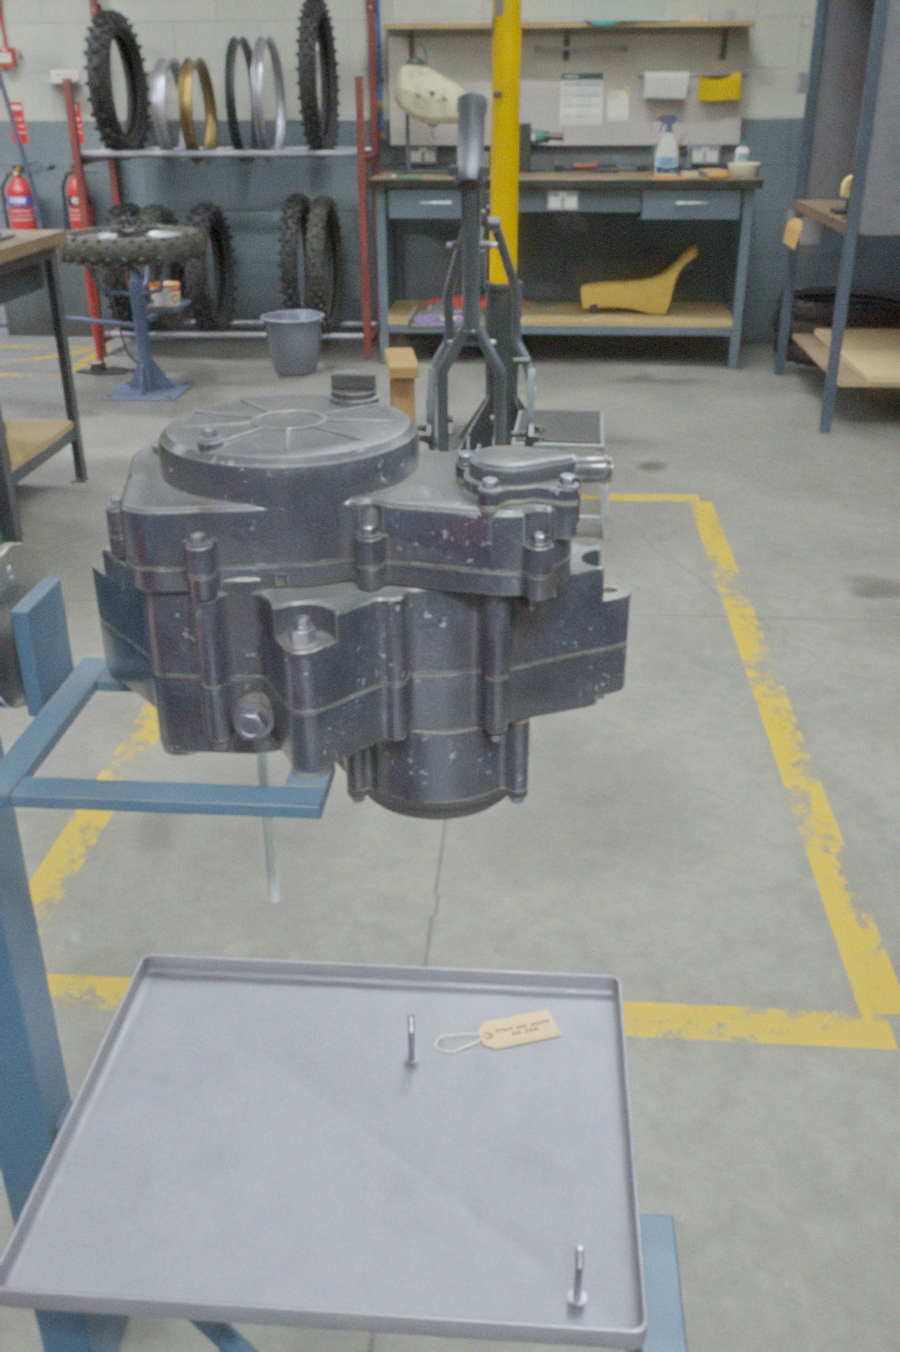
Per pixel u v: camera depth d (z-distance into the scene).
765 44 5.916
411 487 0.719
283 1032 1.086
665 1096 1.676
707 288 6.438
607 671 0.779
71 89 5.735
